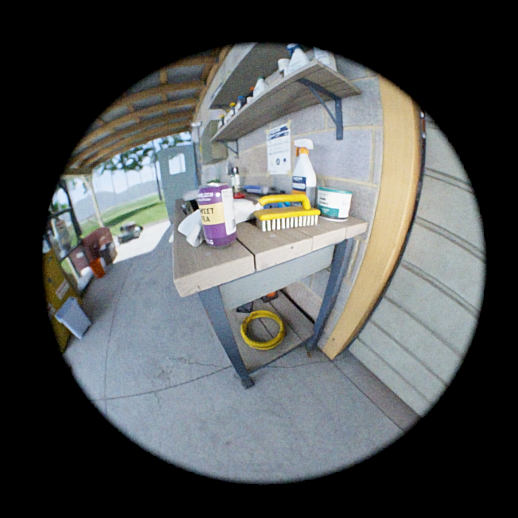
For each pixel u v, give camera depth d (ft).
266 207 1.875
